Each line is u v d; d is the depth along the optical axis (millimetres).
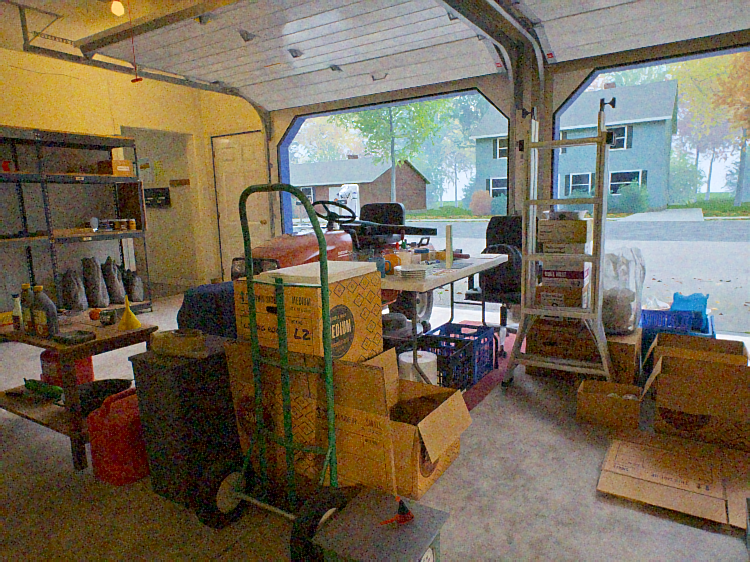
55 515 1870
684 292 5613
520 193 4439
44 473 2171
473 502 1861
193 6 3195
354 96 5037
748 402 2094
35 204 4918
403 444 1839
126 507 1902
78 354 2145
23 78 4776
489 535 1678
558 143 2620
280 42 3870
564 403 2719
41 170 4475
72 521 1830
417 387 2276
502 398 2810
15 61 4715
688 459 2075
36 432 2574
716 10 3238
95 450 2076
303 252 3163
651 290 5784
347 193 8128
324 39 3824
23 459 2300
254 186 1579
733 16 3269
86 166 5157
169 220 7162
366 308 2164
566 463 2113
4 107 4661
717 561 1539
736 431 2155
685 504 1780
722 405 2135
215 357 1907
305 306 1912
